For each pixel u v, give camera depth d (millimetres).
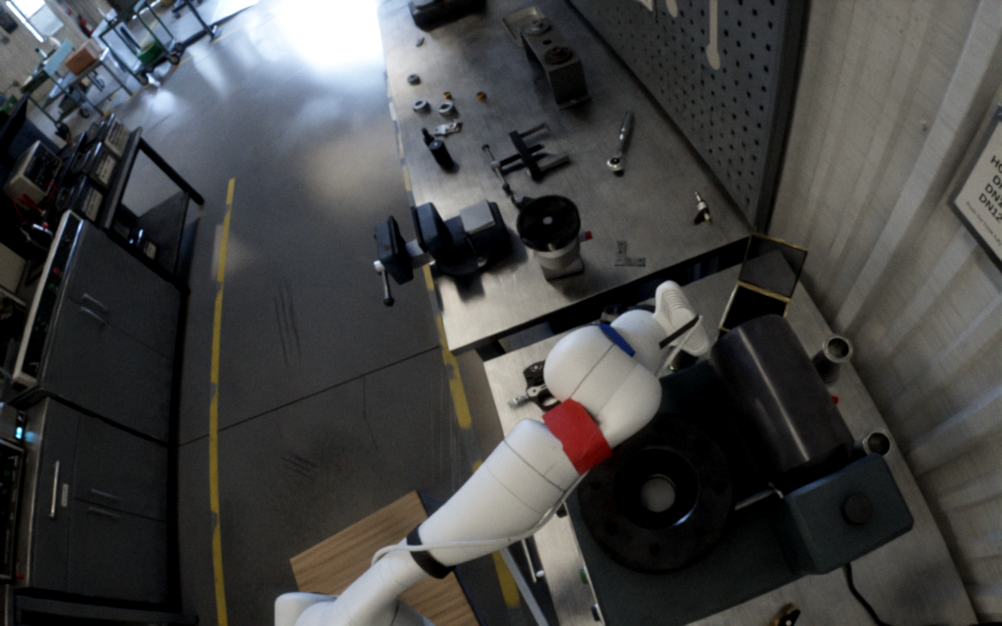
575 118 1246
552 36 1271
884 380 749
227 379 2347
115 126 2465
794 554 531
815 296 896
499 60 1461
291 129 3275
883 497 471
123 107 4847
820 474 615
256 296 2562
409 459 1903
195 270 2839
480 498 405
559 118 1260
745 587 577
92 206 2157
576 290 1007
